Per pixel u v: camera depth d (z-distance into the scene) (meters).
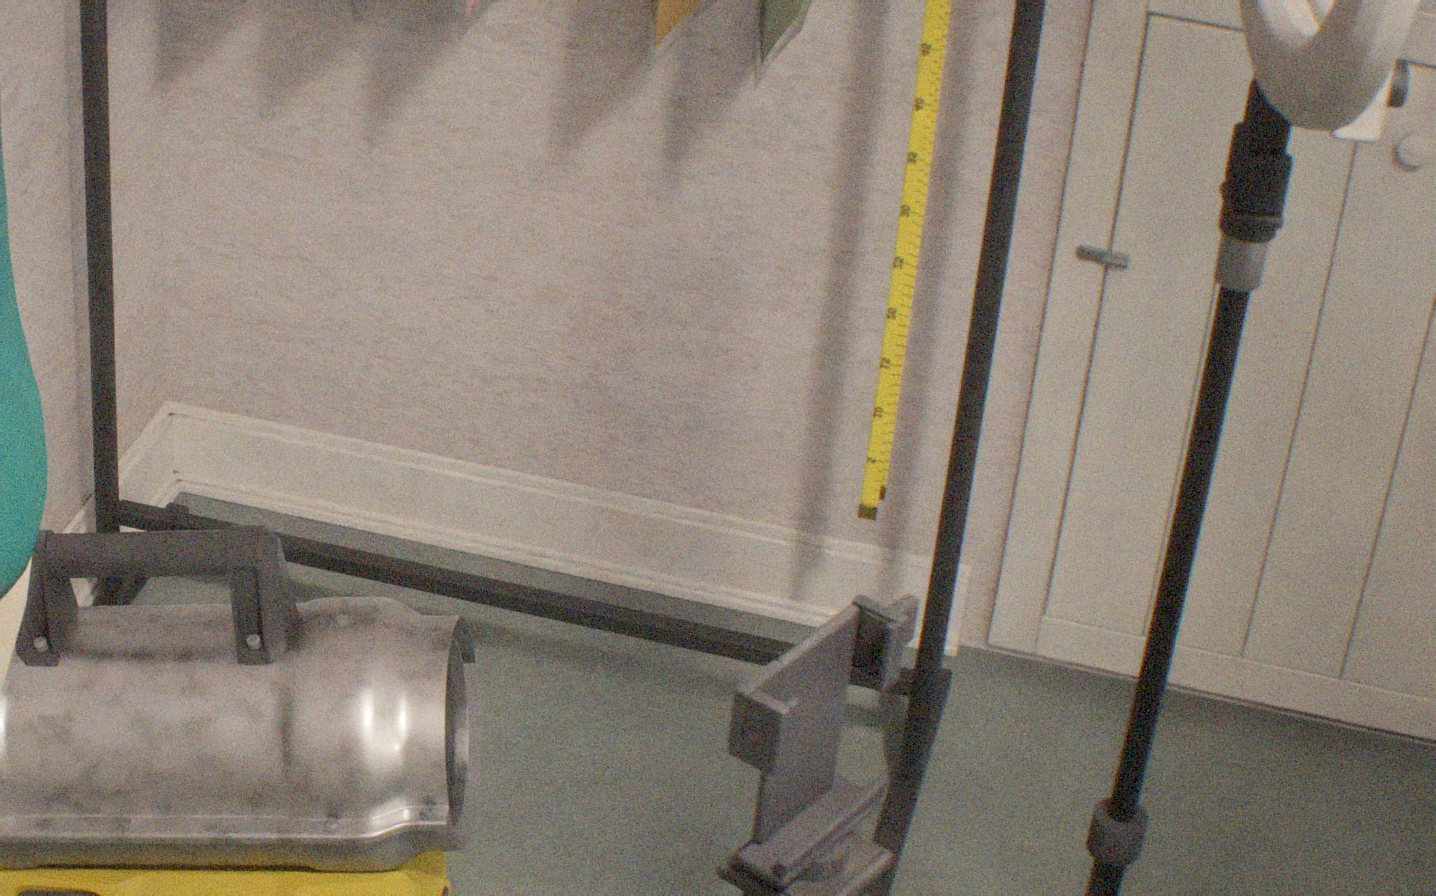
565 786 2.725
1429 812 2.679
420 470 3.039
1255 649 2.777
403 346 2.981
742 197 2.743
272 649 2.288
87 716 2.308
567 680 2.868
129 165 2.881
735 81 2.680
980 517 2.832
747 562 2.948
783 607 2.953
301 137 2.891
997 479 2.802
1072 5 2.511
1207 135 2.514
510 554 3.039
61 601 2.344
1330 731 2.791
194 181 2.966
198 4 2.851
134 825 2.303
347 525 3.097
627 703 2.835
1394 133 2.442
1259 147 1.146
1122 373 2.674
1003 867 2.619
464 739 2.424
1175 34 2.475
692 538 2.957
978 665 2.889
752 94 2.680
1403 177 2.460
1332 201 2.500
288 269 2.982
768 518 2.927
